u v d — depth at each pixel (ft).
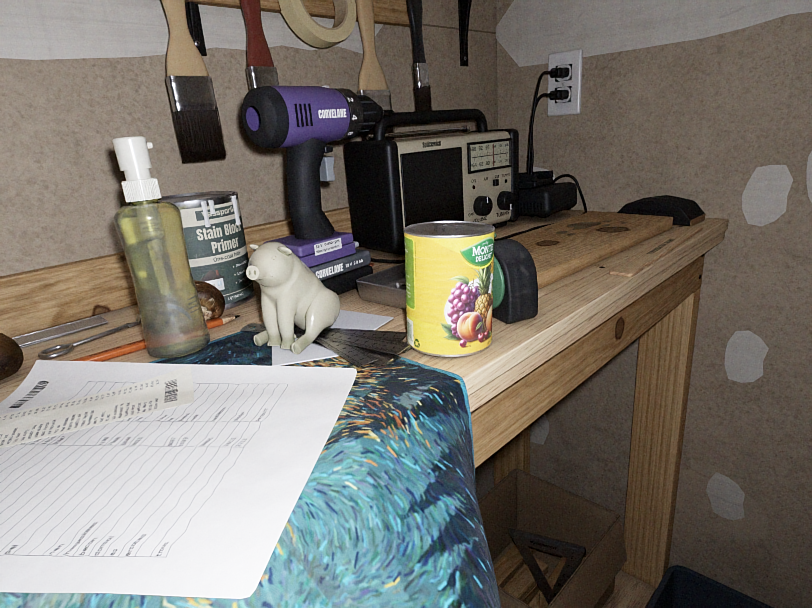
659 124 3.027
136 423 1.212
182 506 0.922
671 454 3.404
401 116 2.605
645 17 2.921
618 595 3.727
